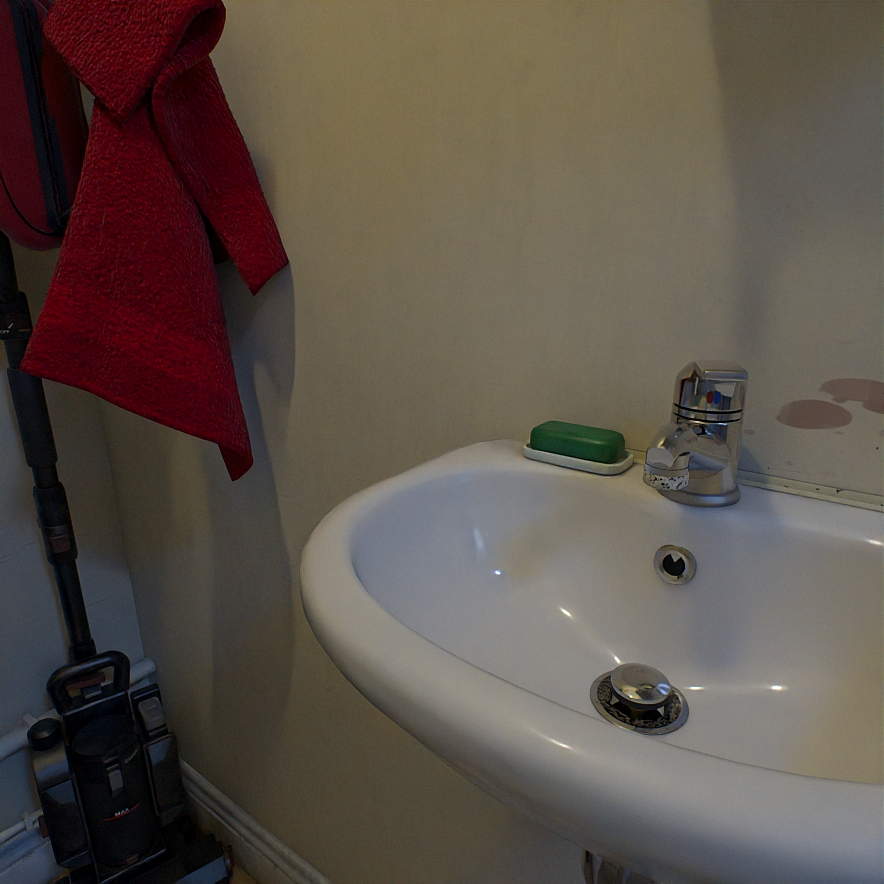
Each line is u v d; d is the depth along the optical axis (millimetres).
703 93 414
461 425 604
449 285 572
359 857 913
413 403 633
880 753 338
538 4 463
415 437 643
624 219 465
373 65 562
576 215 485
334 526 391
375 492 444
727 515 407
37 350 598
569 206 487
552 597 490
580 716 233
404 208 580
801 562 397
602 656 449
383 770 823
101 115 588
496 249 534
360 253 626
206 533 945
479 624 467
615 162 458
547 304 519
